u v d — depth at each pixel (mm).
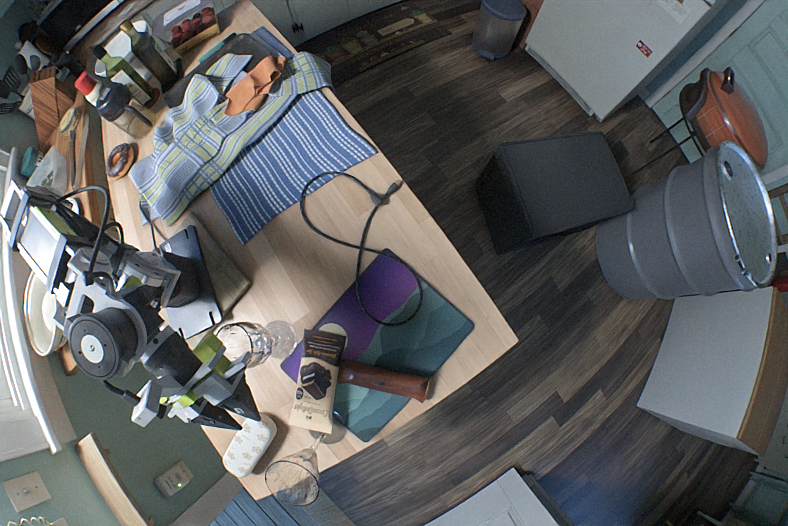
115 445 483
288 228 544
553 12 1229
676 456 1165
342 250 536
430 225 543
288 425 478
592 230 1462
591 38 1149
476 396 1319
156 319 268
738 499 900
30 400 294
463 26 1737
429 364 496
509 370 1339
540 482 1212
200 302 494
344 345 493
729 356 777
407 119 1581
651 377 1273
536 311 1389
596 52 1187
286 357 499
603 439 1242
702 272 768
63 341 408
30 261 197
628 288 1283
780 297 597
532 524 790
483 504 1092
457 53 1681
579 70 1380
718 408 700
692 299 1215
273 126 583
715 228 648
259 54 609
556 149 1092
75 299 192
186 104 566
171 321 487
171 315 489
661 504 1086
